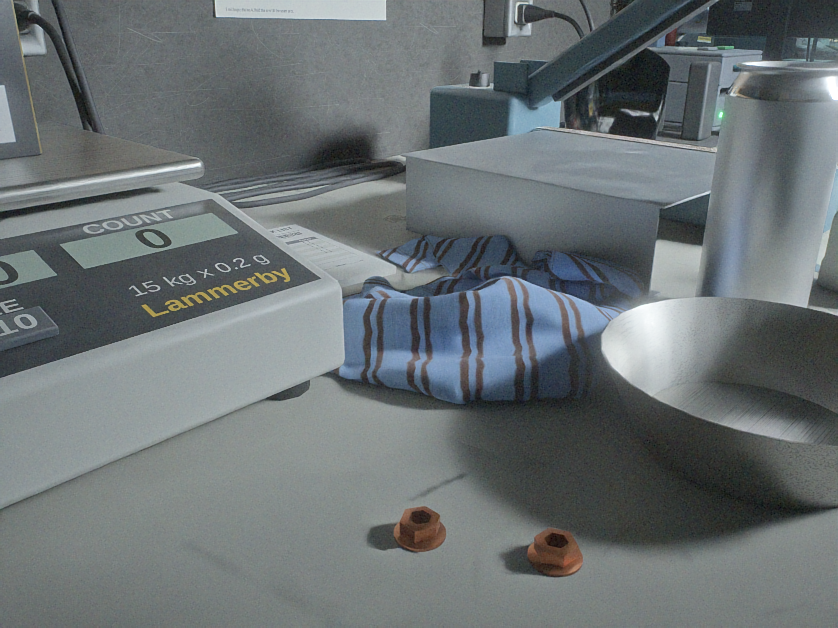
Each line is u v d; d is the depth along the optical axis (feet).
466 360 1.253
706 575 0.873
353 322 1.368
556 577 0.869
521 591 0.848
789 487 0.954
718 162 1.464
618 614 0.816
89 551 0.908
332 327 1.233
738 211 1.428
